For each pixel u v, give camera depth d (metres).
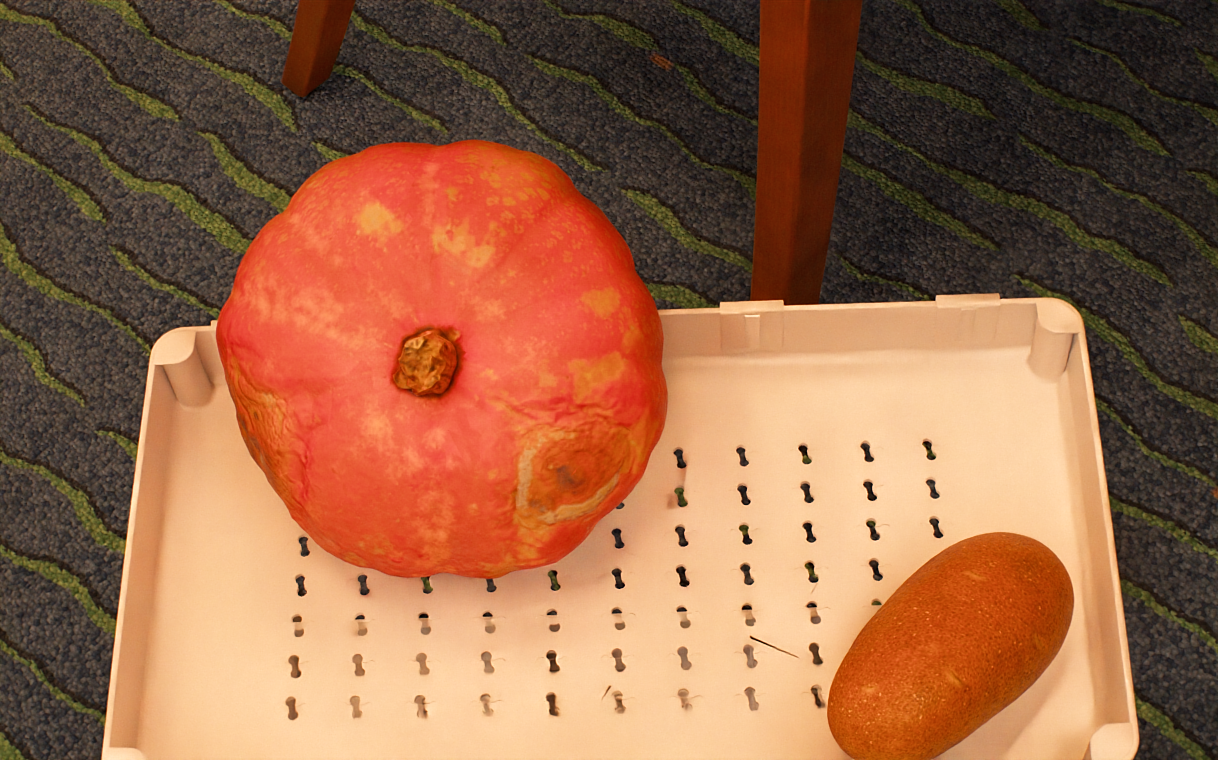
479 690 0.848
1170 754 1.110
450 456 0.799
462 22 1.420
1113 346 1.251
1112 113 1.346
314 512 0.819
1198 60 1.367
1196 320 1.258
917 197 1.319
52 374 1.286
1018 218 1.306
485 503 0.806
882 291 1.282
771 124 1.072
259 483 0.906
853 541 0.874
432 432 0.799
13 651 1.185
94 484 1.242
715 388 0.918
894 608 0.788
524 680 0.850
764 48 1.036
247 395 0.820
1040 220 1.304
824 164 1.097
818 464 0.895
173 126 1.387
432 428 0.799
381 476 0.803
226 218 1.342
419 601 0.872
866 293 1.282
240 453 0.915
